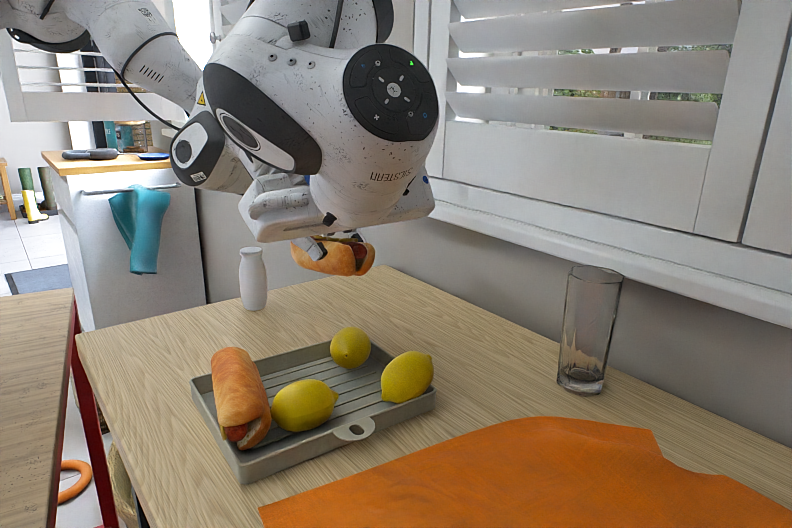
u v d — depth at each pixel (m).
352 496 0.493
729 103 0.588
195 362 0.721
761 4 0.549
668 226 0.668
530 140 0.810
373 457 0.547
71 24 0.846
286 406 0.549
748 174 0.587
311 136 0.380
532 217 0.828
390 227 1.129
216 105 0.383
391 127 0.348
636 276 0.671
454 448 0.562
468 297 0.977
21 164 4.524
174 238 2.088
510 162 0.848
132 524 1.292
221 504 0.482
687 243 0.649
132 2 0.790
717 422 0.621
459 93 0.895
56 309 0.949
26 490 0.535
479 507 0.484
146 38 0.783
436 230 1.013
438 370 0.718
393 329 0.834
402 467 0.532
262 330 0.819
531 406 0.642
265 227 0.526
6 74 1.825
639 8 0.638
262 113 0.372
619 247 0.721
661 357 0.701
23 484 0.543
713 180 0.616
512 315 0.898
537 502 0.490
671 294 0.675
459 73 0.910
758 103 0.567
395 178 0.395
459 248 0.971
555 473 0.529
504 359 0.751
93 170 1.855
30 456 0.583
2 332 0.860
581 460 0.524
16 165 4.504
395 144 0.354
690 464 0.550
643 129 0.692
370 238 1.198
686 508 0.487
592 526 0.467
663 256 0.675
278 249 1.606
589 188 0.746
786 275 0.572
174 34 0.825
